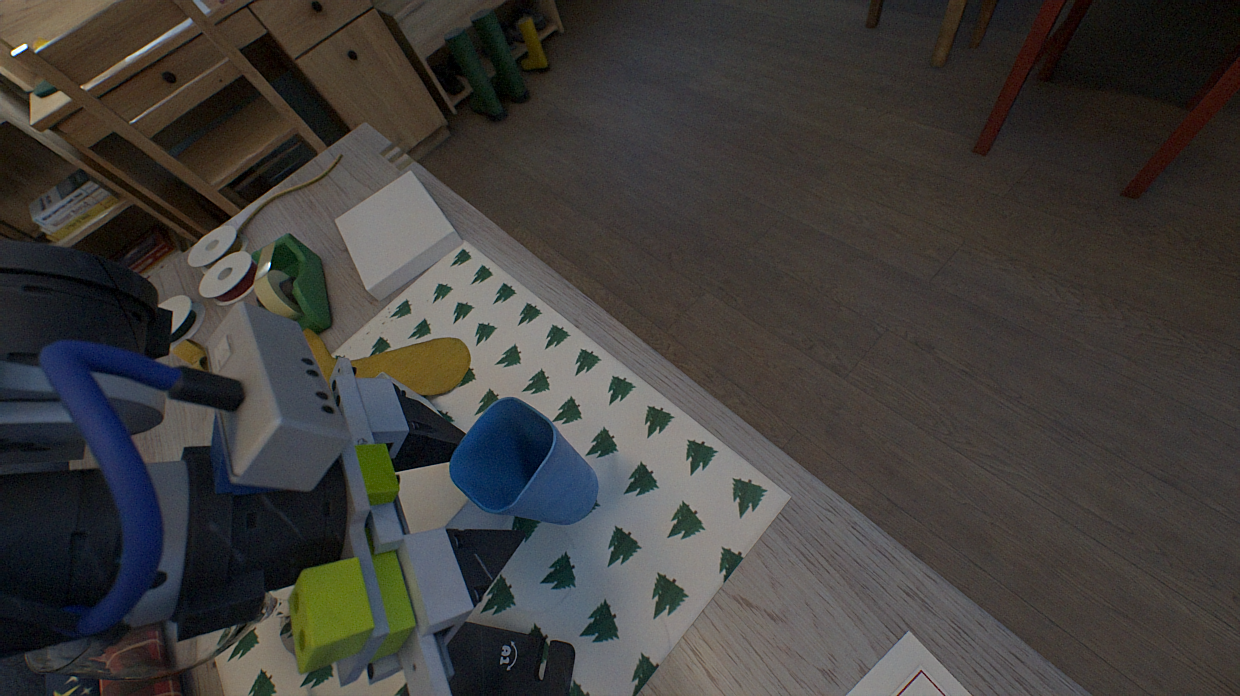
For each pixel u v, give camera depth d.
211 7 1.429
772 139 1.603
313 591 0.169
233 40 1.473
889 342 1.145
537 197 1.765
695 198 1.554
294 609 0.173
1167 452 0.900
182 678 0.404
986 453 0.975
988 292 1.145
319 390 0.169
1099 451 0.928
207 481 0.171
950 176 1.343
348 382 0.257
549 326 0.496
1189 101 1.249
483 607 0.371
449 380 0.490
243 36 1.483
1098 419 0.955
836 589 0.319
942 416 1.031
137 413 0.176
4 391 0.139
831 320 1.212
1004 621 0.837
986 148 1.331
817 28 1.853
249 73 1.394
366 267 0.587
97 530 0.147
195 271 0.730
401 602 0.194
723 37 1.988
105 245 1.899
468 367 0.494
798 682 0.299
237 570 0.171
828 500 0.347
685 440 0.397
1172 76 1.324
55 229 1.625
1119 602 0.812
